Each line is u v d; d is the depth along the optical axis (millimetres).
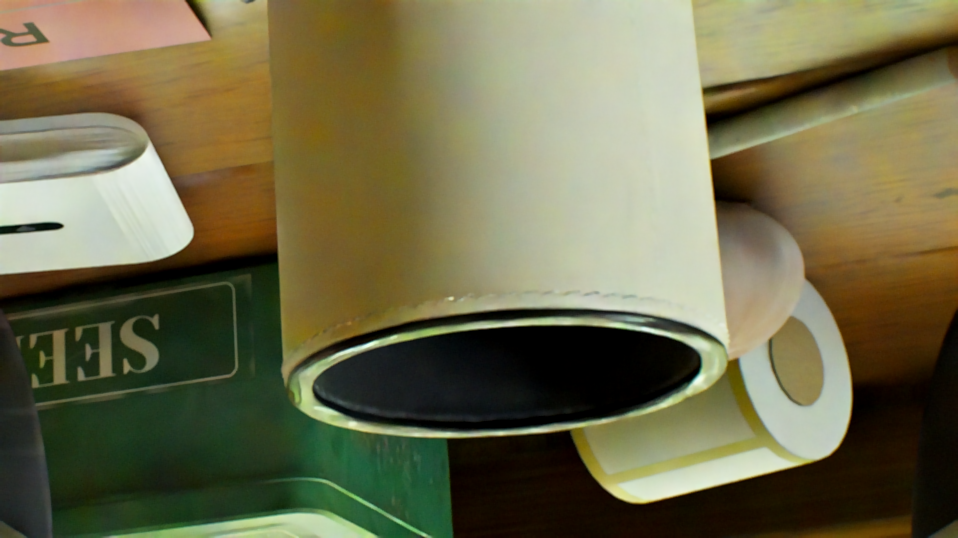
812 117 572
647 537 881
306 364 423
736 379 678
